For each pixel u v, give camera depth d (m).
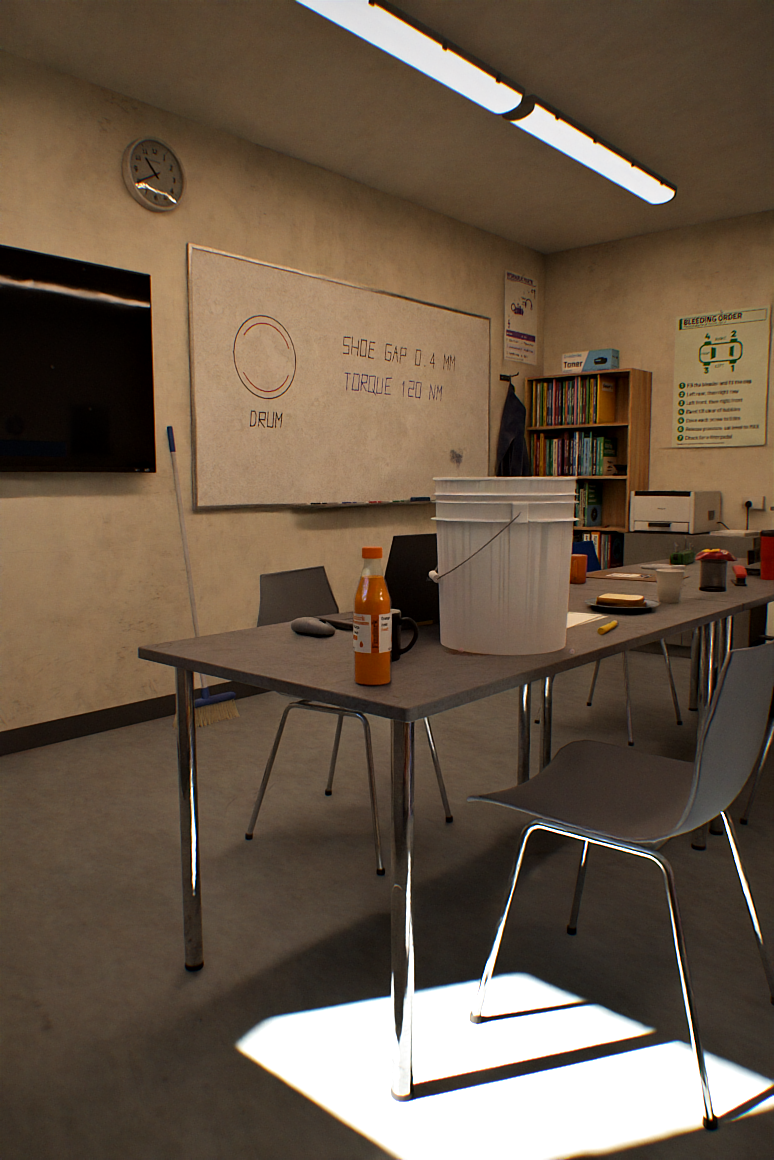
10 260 3.154
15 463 3.231
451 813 2.772
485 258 5.518
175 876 2.327
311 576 2.755
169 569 3.882
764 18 2.933
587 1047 1.612
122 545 3.691
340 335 4.565
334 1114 1.441
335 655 1.705
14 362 3.197
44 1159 1.338
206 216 3.883
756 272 5.121
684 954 1.439
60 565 3.482
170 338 3.791
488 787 3.008
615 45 3.131
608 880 2.298
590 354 5.671
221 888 2.258
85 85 3.396
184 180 3.727
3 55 3.145
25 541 3.363
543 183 4.611
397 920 1.433
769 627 4.694
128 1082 1.517
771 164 4.308
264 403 4.208
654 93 3.523
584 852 1.946
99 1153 1.352
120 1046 1.616
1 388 3.168
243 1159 1.342
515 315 5.802
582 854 1.952
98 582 3.618
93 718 3.648
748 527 5.291
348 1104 1.464
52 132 3.311
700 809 1.426
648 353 5.618
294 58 3.232
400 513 5.072
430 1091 1.496
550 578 1.704
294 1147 1.367
